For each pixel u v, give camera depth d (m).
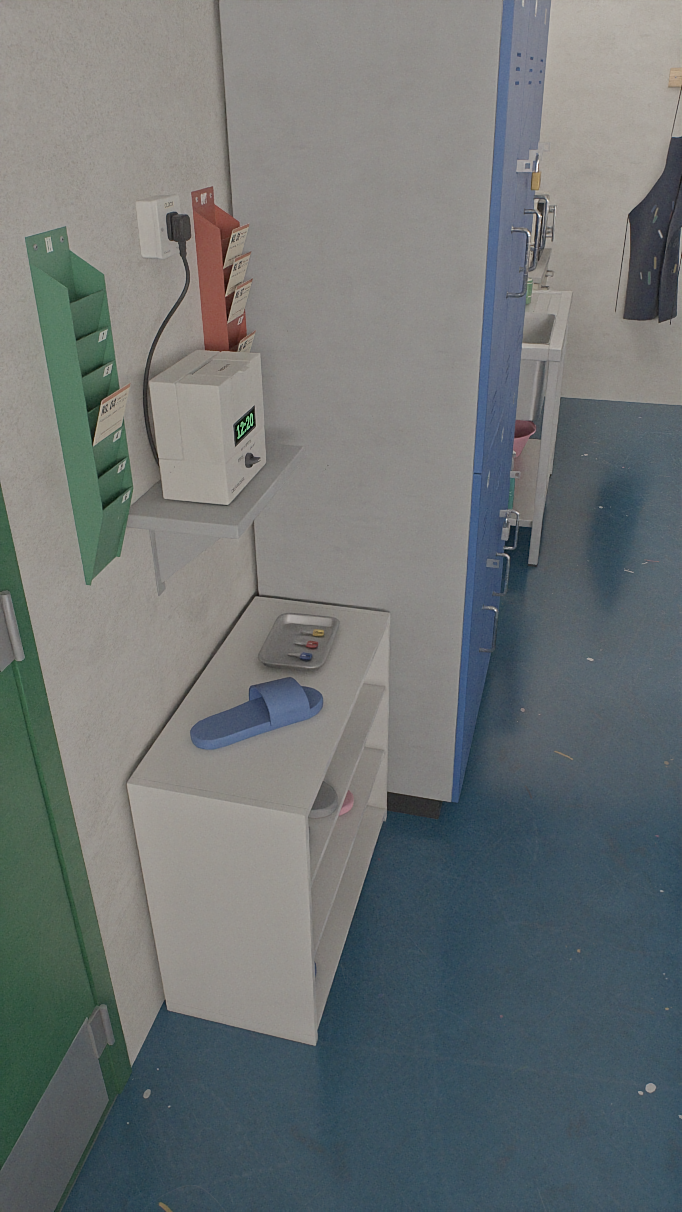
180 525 1.406
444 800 2.265
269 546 2.024
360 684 1.771
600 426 4.882
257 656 1.859
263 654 1.836
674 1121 1.627
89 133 1.209
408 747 2.209
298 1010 1.724
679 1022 1.800
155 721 1.654
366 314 1.708
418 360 1.726
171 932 1.705
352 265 1.669
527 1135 1.611
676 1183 1.534
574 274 4.983
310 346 1.768
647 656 2.943
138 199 1.361
